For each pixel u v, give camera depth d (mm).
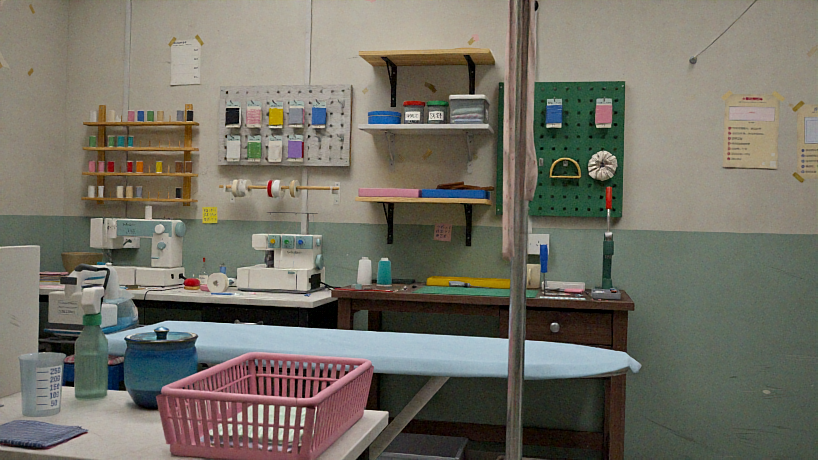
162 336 1423
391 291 2914
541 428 3283
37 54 3568
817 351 3106
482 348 1662
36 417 1315
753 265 3155
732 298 3171
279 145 3500
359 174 3486
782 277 3133
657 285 3231
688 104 3205
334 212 3509
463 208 3393
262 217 3578
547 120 3240
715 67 3183
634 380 3250
